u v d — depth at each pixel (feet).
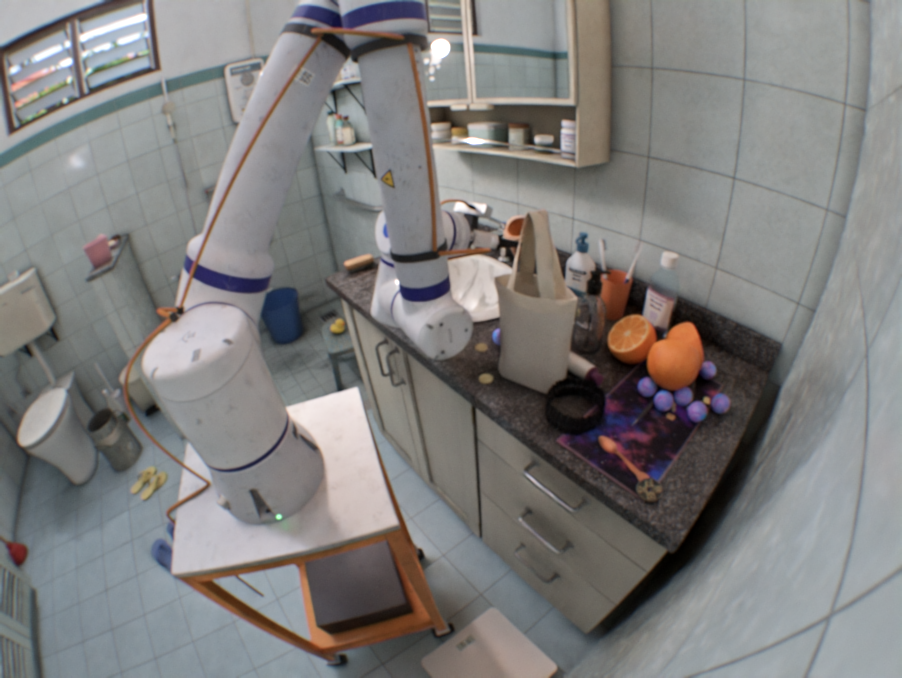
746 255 2.070
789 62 1.269
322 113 6.171
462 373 2.466
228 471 1.450
